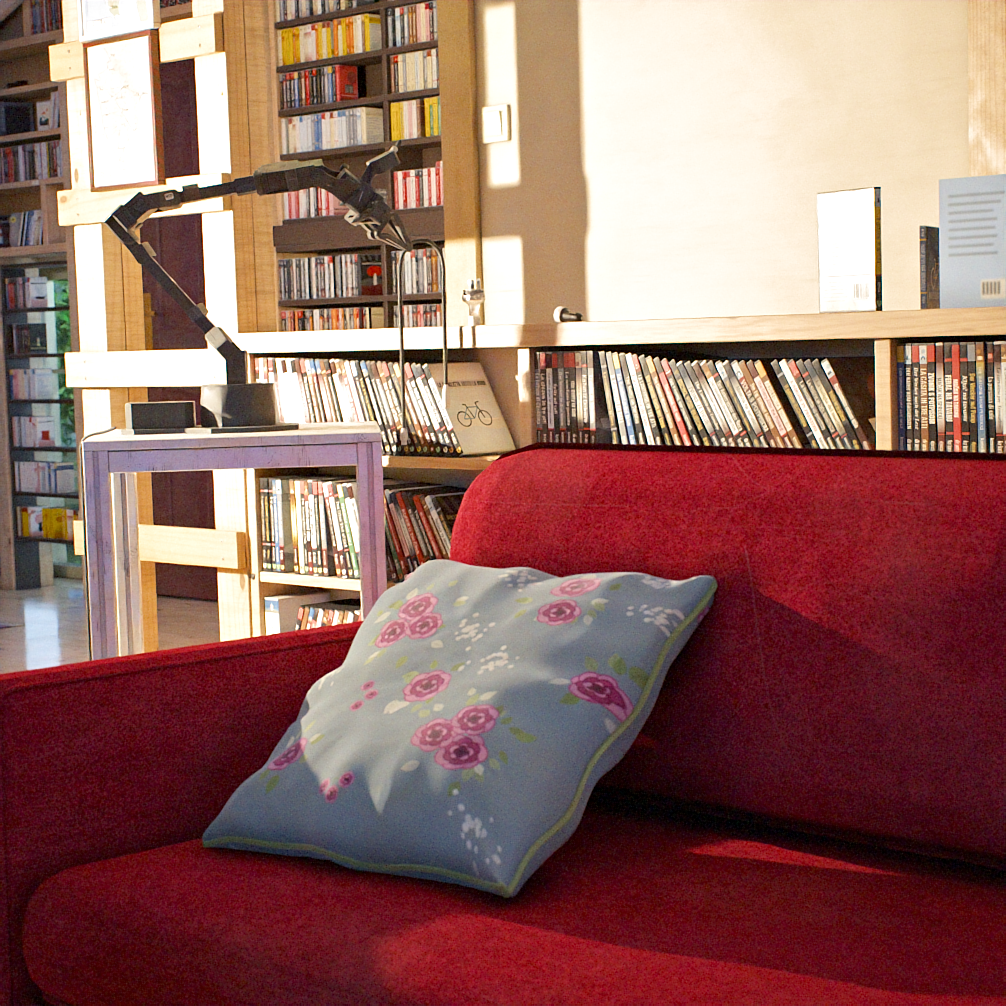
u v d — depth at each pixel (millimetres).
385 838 2039
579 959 1788
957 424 3220
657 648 2113
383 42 6350
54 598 7637
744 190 4392
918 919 1905
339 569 4253
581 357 3748
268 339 4307
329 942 1874
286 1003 1856
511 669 2115
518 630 2169
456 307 4986
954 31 4018
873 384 3422
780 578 2118
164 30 4445
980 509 1994
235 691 2375
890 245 4153
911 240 4119
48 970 2116
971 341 3303
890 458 2147
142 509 4798
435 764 2038
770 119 4332
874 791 2037
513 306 4883
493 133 4863
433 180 6255
